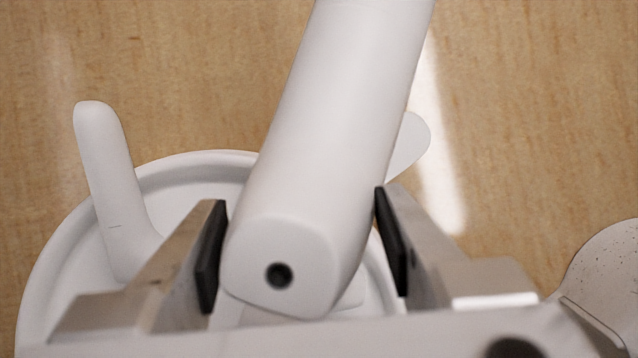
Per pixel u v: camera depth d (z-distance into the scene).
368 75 0.131
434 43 0.398
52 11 0.407
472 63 0.397
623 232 0.377
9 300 0.406
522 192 0.395
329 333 0.056
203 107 0.403
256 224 0.103
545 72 0.395
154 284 0.084
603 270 0.361
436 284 0.073
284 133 0.129
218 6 0.403
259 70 0.402
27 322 0.371
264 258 0.104
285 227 0.102
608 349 0.333
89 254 0.388
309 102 0.130
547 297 0.394
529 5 0.396
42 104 0.407
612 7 0.394
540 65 0.396
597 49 0.394
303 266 0.103
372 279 0.380
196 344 0.056
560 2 0.396
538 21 0.396
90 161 0.323
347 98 0.129
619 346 0.310
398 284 0.102
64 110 0.406
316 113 0.128
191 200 0.387
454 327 0.056
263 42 0.402
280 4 0.402
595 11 0.395
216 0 0.403
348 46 0.133
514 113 0.396
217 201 0.127
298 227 0.102
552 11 0.396
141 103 0.404
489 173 0.396
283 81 0.401
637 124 0.393
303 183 0.112
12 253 0.406
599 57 0.394
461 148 0.397
